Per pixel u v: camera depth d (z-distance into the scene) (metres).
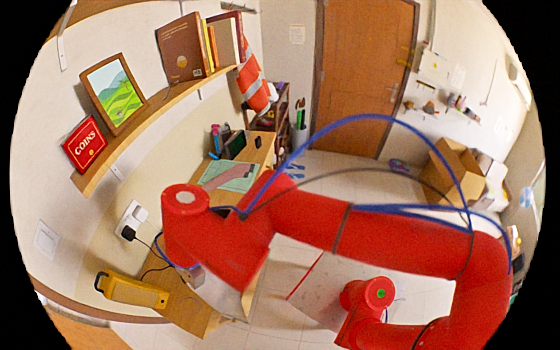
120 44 0.219
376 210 0.162
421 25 0.656
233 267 0.174
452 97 0.956
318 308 0.495
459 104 0.966
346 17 0.927
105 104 0.208
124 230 0.366
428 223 0.138
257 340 0.812
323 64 1.353
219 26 0.454
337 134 1.931
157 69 0.413
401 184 1.740
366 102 1.522
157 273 0.434
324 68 1.382
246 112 1.236
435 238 0.119
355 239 0.165
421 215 0.132
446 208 0.098
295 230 0.206
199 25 0.327
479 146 1.152
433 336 0.065
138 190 0.449
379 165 1.978
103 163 0.191
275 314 0.966
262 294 1.081
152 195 0.520
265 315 0.961
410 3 0.531
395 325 0.182
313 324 0.890
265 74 1.561
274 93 1.190
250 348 0.759
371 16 0.834
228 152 0.774
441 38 0.624
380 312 0.313
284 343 0.793
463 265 0.083
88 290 0.163
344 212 0.185
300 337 0.822
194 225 0.198
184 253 0.225
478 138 1.094
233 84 1.010
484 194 0.906
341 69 1.341
